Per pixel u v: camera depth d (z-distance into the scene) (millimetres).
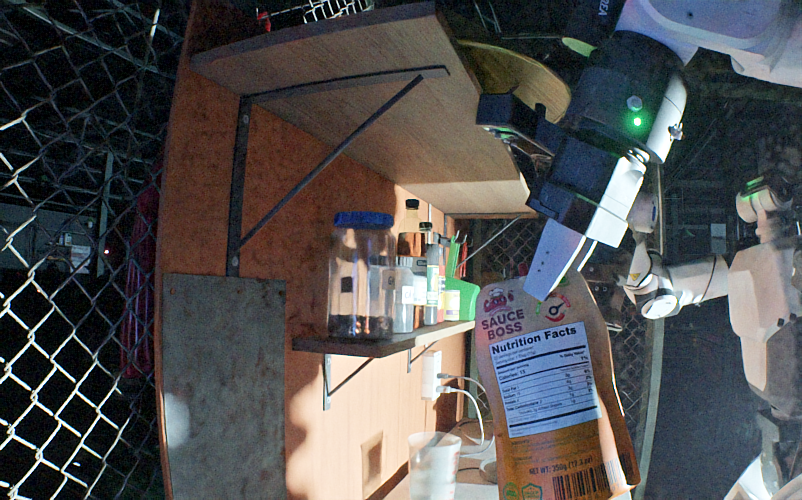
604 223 340
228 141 597
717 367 3423
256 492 645
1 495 1979
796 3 265
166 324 500
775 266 600
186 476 512
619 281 738
